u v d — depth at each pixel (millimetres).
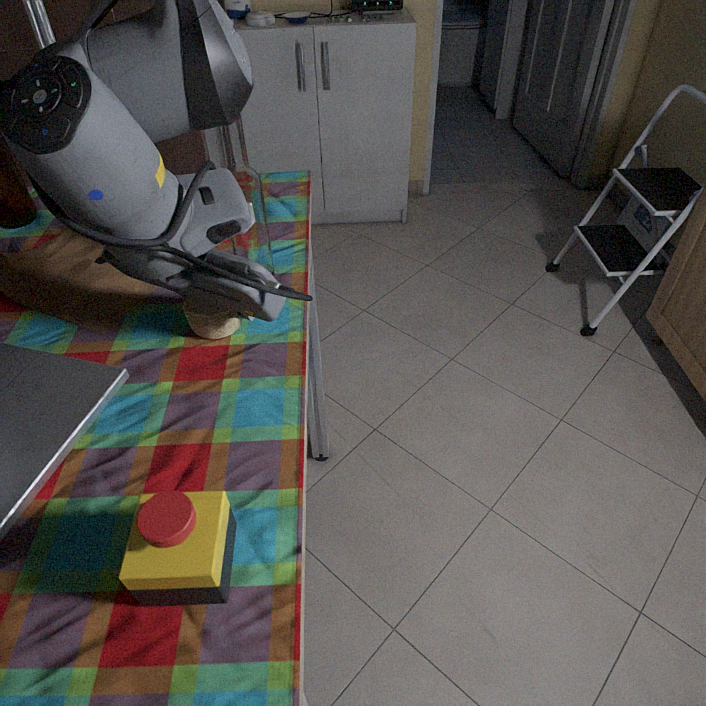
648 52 2179
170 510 363
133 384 563
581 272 2119
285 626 378
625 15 2113
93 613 387
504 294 2024
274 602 391
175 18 377
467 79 3903
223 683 351
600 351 1777
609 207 2511
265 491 462
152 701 344
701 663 1069
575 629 1133
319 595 1208
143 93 396
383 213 2430
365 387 1687
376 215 2436
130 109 403
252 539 429
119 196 375
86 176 350
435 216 2481
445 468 1453
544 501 1368
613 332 1846
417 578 1230
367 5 1946
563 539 1289
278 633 375
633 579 1208
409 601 1192
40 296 685
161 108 407
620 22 2156
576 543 1280
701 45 1850
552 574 1226
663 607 1158
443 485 1414
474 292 2038
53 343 617
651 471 1423
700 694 1027
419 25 2114
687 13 1909
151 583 361
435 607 1180
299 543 426
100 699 345
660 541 1274
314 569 1254
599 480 1408
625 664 1076
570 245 2043
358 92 2011
